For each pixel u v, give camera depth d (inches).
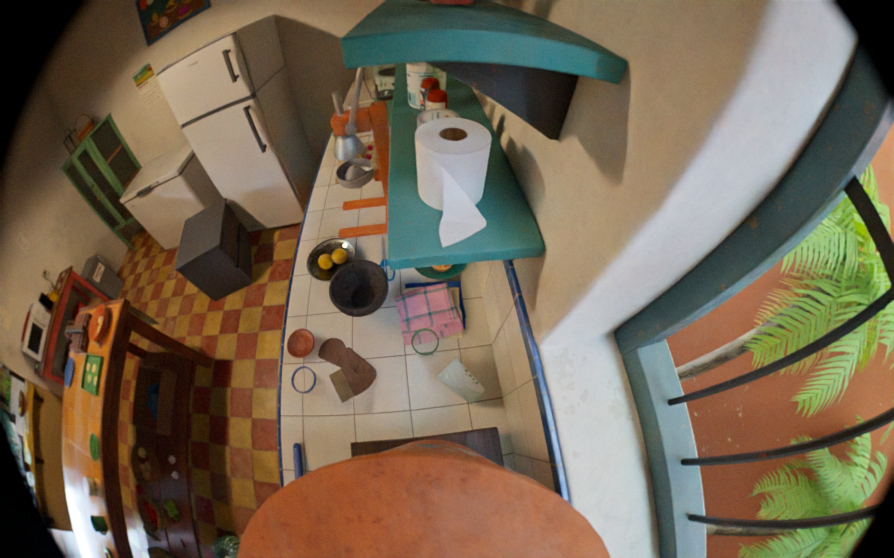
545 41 5.54
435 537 4.83
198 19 28.64
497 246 14.59
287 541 4.37
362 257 34.49
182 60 25.87
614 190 8.58
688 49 3.72
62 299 27.16
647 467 13.66
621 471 13.66
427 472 5.94
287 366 26.94
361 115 23.39
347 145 25.93
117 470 16.67
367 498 5.36
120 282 63.32
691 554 8.45
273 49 44.94
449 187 13.83
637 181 7.34
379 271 29.30
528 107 9.94
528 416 19.33
